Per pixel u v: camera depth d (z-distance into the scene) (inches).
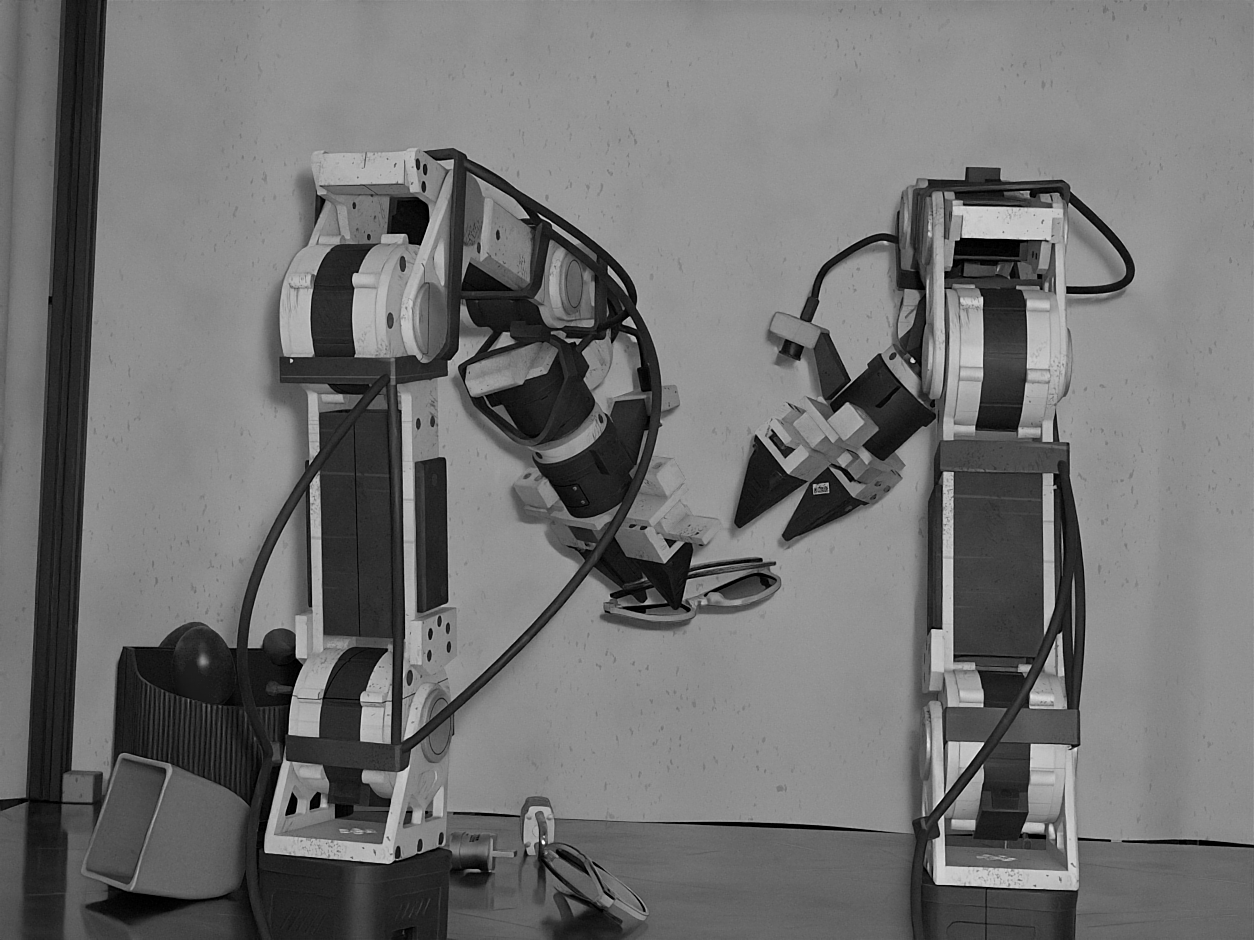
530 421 54.62
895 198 74.33
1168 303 73.59
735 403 74.23
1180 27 74.03
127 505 75.54
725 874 61.86
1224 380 73.92
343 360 42.83
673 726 73.49
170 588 74.82
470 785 74.21
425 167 44.40
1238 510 73.70
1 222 69.45
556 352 54.21
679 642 73.65
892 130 74.46
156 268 75.68
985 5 74.34
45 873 57.76
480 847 60.37
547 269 51.92
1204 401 73.88
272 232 74.92
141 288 75.67
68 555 73.10
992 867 42.61
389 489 44.32
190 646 63.93
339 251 43.81
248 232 74.84
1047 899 42.07
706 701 73.88
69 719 73.59
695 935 51.87
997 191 52.45
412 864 43.58
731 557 74.12
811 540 74.35
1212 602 73.78
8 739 73.32
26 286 73.68
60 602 73.04
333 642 45.26
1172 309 73.61
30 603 74.06
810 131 74.64
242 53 75.32
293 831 44.27
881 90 74.57
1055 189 48.83
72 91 73.86
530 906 55.21
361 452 44.45
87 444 75.44
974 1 74.41
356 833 44.44
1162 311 73.55
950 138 74.20
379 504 44.42
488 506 74.65
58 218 73.66
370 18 75.48
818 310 74.52
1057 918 42.14
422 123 74.82
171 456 75.21
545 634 73.90
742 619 74.14
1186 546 73.67
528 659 74.02
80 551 74.09
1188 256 73.79
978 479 46.00
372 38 75.43
